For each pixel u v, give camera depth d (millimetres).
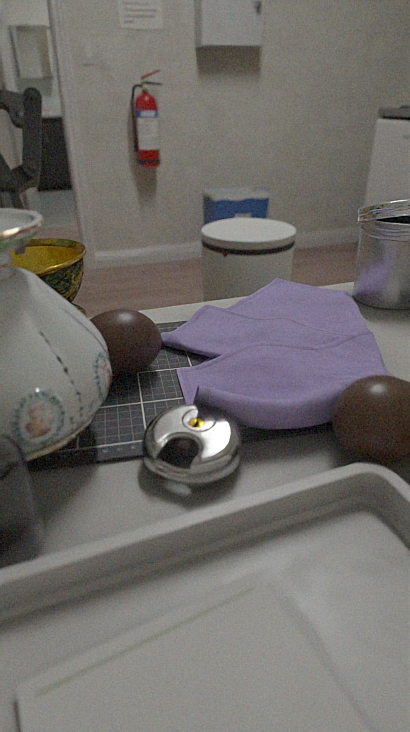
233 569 249
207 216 3046
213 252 1456
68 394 278
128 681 197
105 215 2961
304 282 2808
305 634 215
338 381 388
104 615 228
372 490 287
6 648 214
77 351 290
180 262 3181
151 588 240
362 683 200
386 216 516
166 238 3146
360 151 3257
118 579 244
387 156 2567
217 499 297
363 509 285
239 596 230
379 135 2602
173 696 191
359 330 453
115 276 2946
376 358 415
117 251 3084
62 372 279
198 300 2578
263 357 407
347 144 3205
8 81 3843
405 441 291
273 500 263
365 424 291
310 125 3070
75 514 288
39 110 315
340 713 185
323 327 501
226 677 198
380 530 271
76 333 296
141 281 2859
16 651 213
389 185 2590
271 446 342
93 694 192
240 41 2588
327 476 278
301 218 3366
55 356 280
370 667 205
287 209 3302
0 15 3841
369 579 243
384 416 288
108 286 2790
